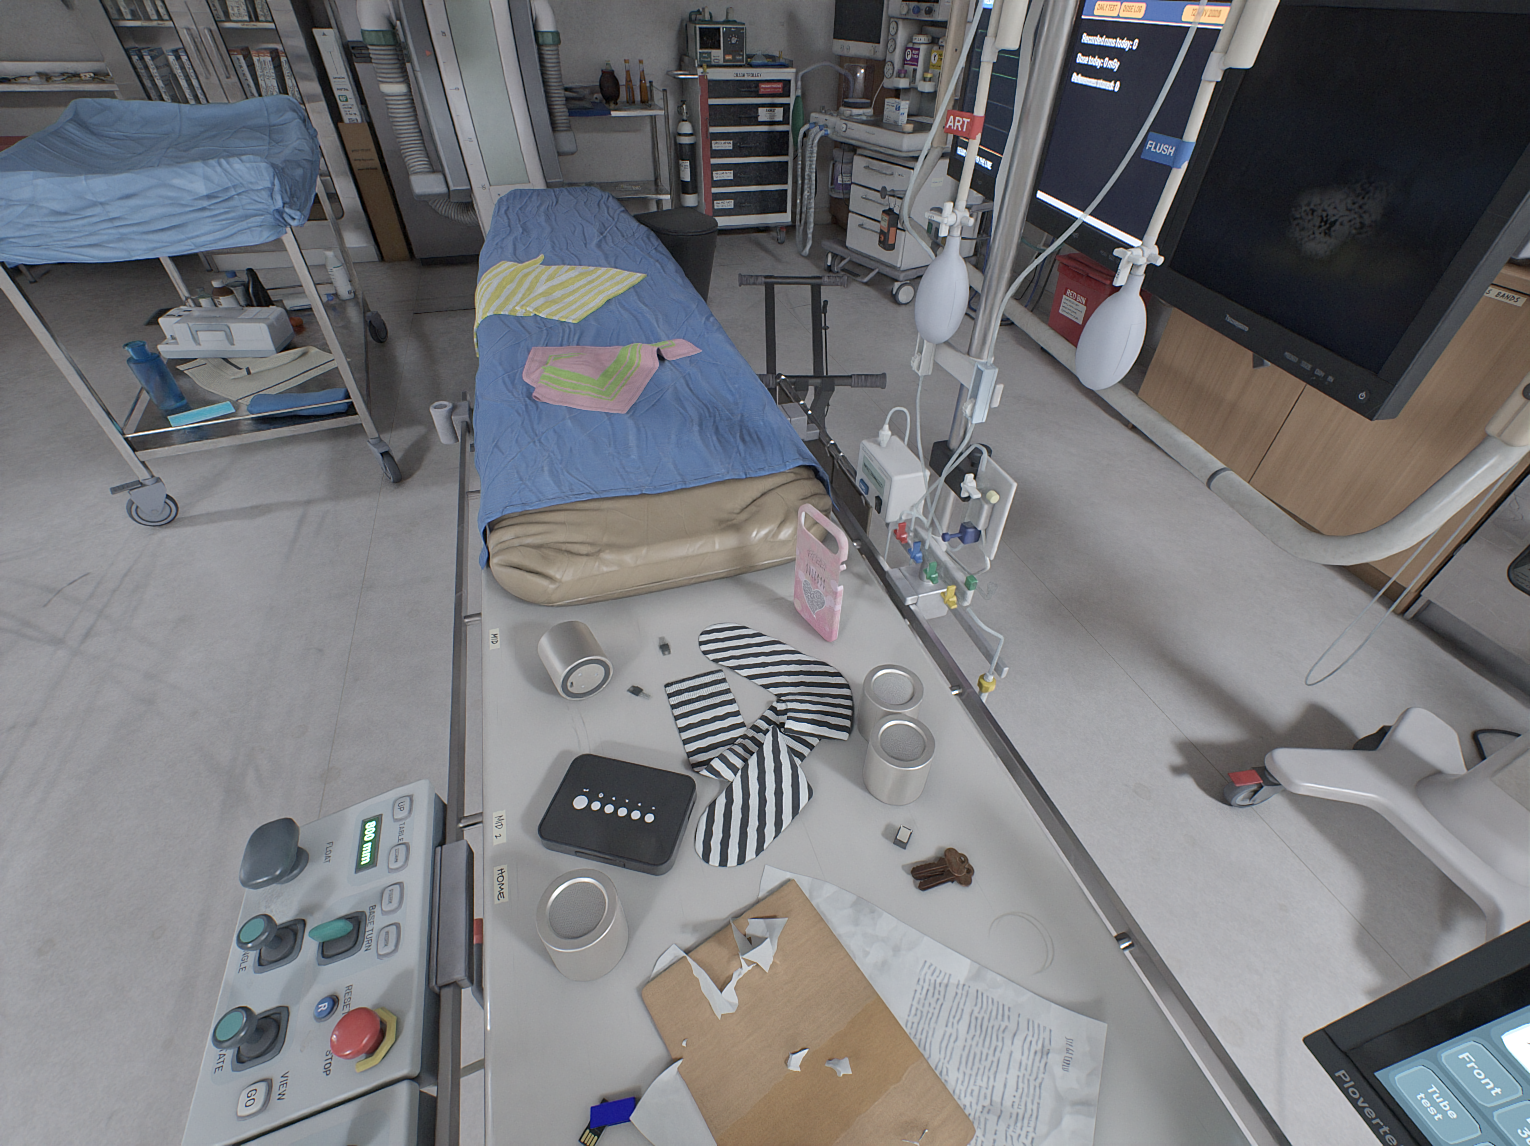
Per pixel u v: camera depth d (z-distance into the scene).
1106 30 1.095
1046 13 0.506
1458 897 1.385
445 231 4.077
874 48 3.576
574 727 0.692
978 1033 0.497
